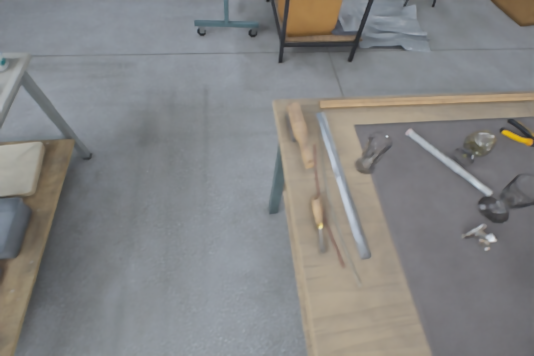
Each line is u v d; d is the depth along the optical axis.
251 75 2.473
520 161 1.025
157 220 1.751
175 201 1.823
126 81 2.337
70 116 2.116
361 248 0.820
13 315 1.259
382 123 1.075
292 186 0.911
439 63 2.735
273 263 1.665
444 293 0.771
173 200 1.826
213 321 1.492
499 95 1.192
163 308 1.507
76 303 1.492
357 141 1.024
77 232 1.681
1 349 1.194
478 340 0.718
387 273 0.790
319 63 2.617
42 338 1.405
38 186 1.579
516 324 0.743
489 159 1.020
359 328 0.715
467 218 0.893
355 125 1.061
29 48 2.462
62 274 1.559
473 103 1.167
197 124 2.156
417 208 0.899
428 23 3.080
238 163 2.002
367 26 2.843
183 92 2.316
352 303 0.744
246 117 2.224
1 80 1.246
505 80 2.670
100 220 1.728
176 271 1.606
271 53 2.644
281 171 1.396
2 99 1.192
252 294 1.571
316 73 2.543
